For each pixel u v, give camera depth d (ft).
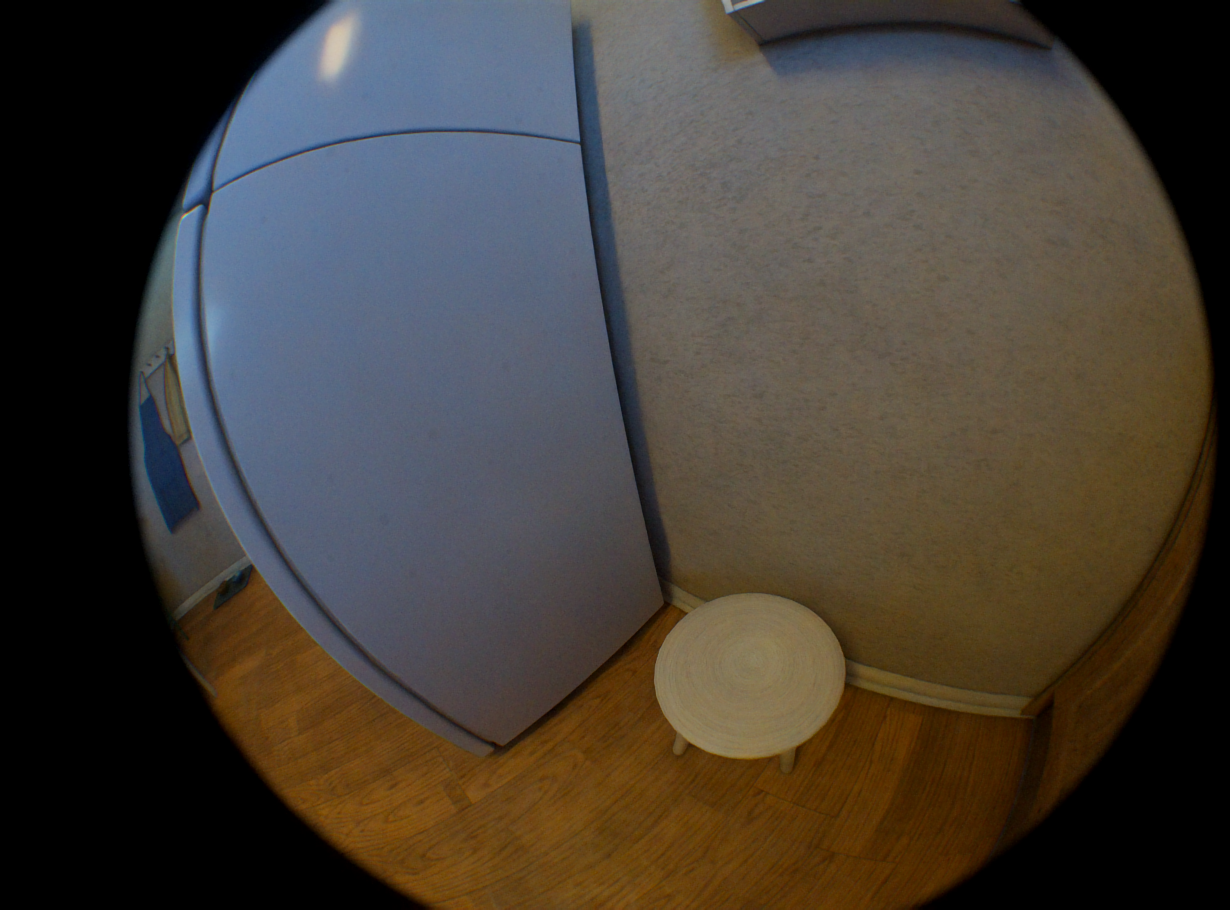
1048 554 0.726
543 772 1.264
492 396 1.282
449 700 1.098
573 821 0.921
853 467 1.316
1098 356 0.443
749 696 1.145
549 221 1.313
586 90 1.282
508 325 1.283
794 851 0.610
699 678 1.276
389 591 0.932
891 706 1.404
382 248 0.776
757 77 0.823
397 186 0.731
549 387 1.509
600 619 2.017
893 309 0.979
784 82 0.781
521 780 1.167
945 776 0.684
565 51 0.979
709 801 1.088
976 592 1.027
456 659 1.171
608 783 1.237
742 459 1.707
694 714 1.094
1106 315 0.368
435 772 1.005
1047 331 0.594
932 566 1.176
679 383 1.782
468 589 1.251
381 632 0.870
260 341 0.456
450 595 1.174
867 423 1.208
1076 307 0.470
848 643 1.686
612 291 1.826
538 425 1.492
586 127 1.417
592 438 1.773
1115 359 0.378
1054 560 0.700
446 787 0.915
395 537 0.973
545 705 1.656
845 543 1.473
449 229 0.966
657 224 1.454
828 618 1.724
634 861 0.658
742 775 1.241
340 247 0.638
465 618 1.232
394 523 0.971
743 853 0.674
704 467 1.910
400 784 0.745
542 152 1.163
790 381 1.369
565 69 1.041
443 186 0.880
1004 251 0.614
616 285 1.788
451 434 1.155
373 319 0.822
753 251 1.231
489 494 1.324
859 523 1.385
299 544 0.618
